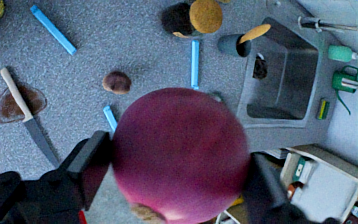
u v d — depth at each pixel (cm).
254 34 43.1
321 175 115.2
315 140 103.7
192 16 32.5
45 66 34.7
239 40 45.7
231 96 59.5
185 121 8.6
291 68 89.0
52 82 36.6
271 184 8.4
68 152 43.7
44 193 6.4
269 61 85.5
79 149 9.7
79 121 42.3
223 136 8.7
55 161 42.5
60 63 35.9
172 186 8.5
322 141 110.7
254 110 80.5
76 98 40.2
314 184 119.8
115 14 36.7
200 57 49.7
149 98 9.7
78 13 33.4
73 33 34.7
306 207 124.9
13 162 38.2
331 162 93.7
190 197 8.6
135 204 9.7
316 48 73.5
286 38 73.2
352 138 96.6
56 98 38.2
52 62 35.1
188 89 10.2
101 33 37.2
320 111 91.6
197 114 8.8
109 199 163.1
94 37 36.9
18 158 38.5
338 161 97.3
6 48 29.7
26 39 30.9
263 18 53.4
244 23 51.4
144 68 44.4
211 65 52.1
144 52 42.9
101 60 39.5
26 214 6.8
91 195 9.1
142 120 9.0
